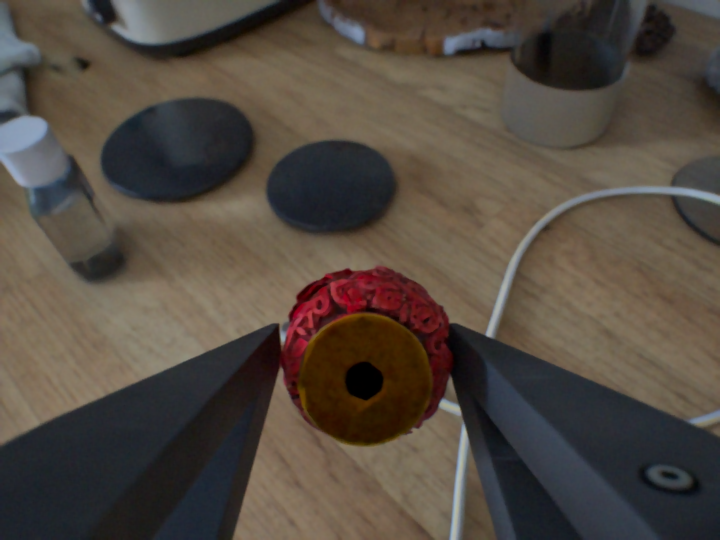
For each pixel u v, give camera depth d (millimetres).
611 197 307
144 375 255
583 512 63
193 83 402
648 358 245
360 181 313
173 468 68
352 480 220
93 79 414
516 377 87
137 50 420
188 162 332
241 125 353
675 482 56
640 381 239
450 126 354
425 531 207
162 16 393
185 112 364
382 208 303
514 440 84
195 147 340
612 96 310
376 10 426
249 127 352
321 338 94
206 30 413
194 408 76
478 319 263
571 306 265
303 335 108
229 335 266
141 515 60
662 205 301
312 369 94
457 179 323
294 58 415
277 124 366
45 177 244
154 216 319
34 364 263
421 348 94
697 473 58
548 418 73
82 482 57
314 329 107
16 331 275
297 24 446
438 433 230
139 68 419
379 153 329
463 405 112
